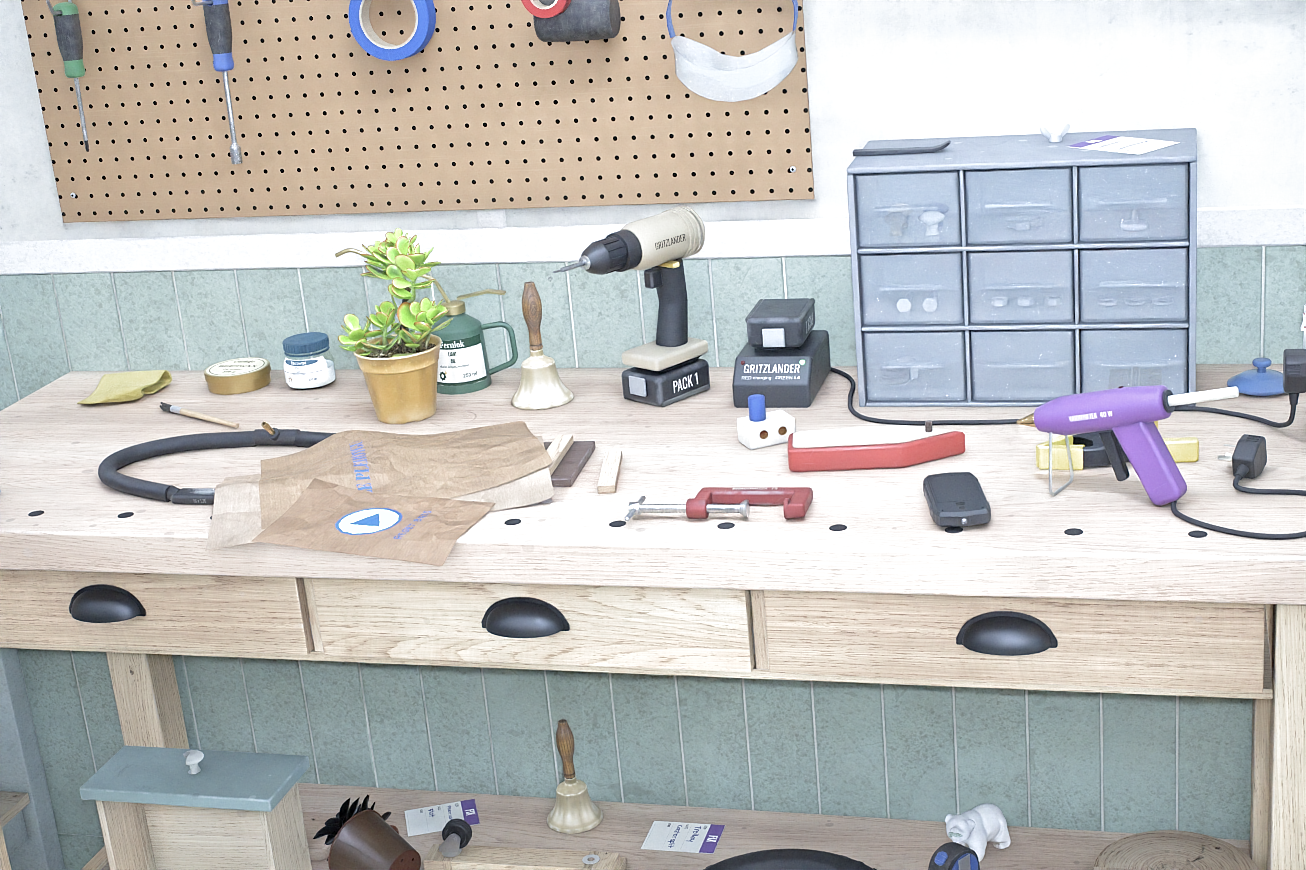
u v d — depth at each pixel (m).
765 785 2.740
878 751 2.672
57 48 2.617
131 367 2.785
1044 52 2.291
